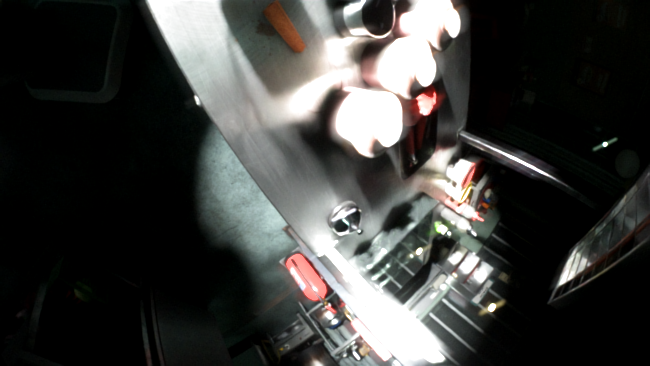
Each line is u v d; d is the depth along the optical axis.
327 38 0.308
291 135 0.352
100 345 0.670
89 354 0.598
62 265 0.504
